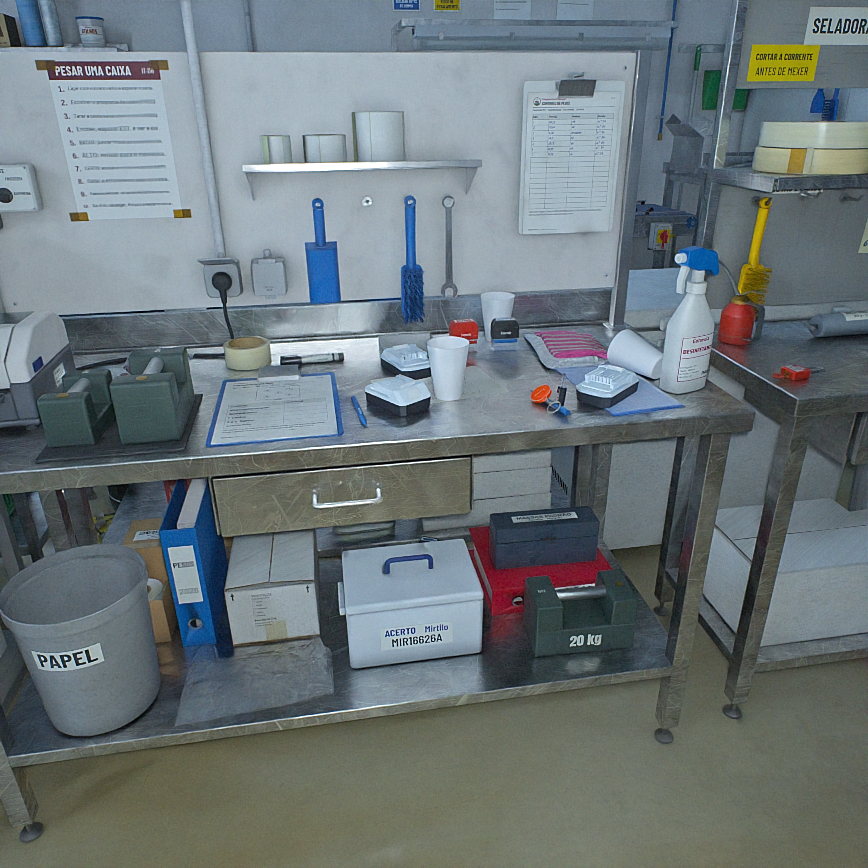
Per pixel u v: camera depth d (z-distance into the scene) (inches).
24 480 43.03
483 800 59.65
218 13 140.90
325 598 69.76
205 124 56.05
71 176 56.63
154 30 140.29
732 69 58.48
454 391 51.94
